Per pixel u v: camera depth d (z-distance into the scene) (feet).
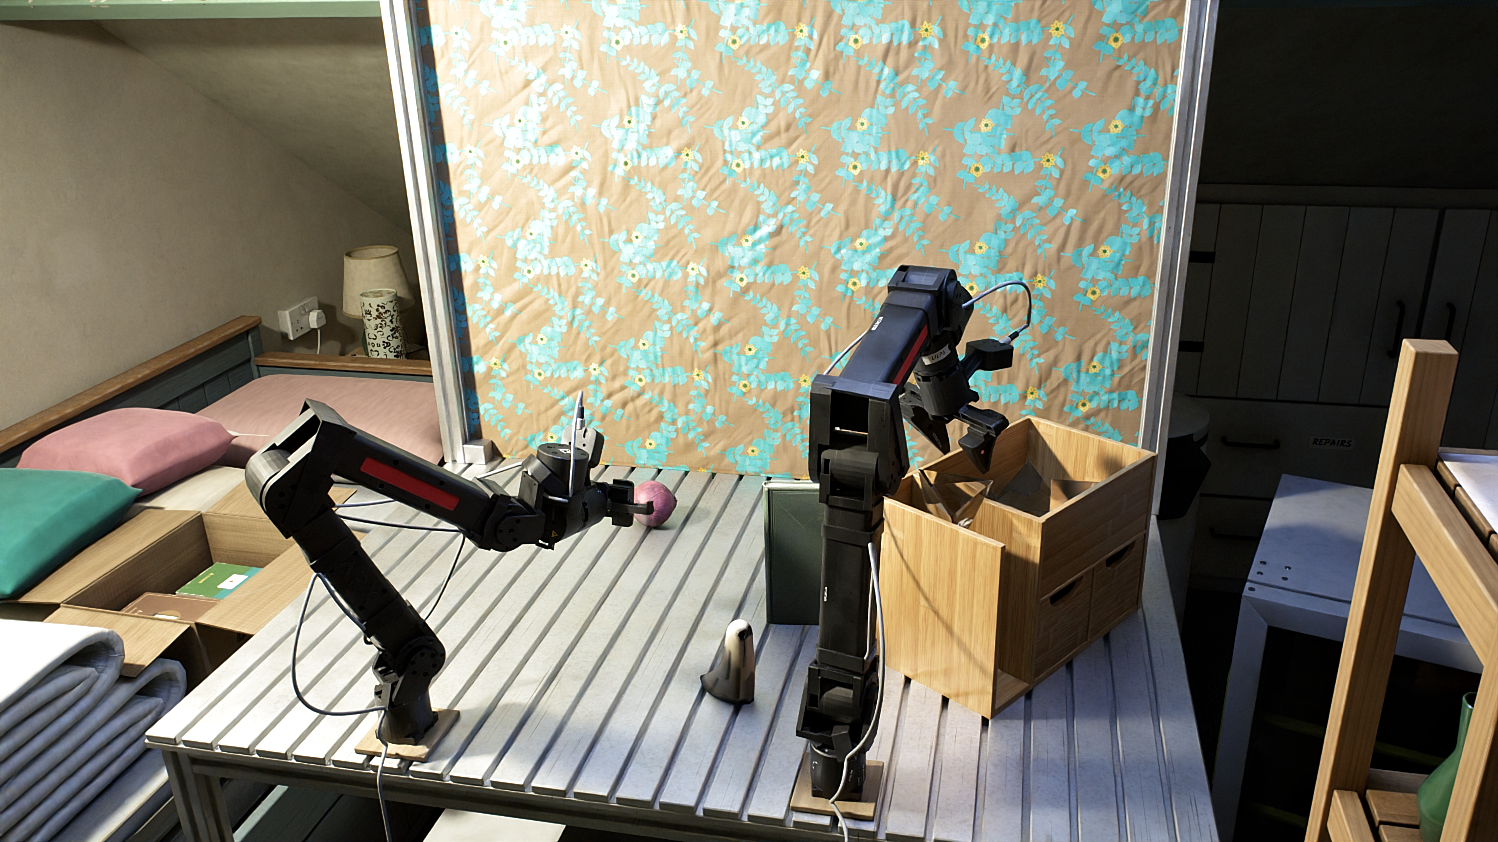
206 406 9.783
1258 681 5.554
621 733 4.572
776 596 5.215
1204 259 9.640
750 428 6.626
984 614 4.461
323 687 4.900
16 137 7.986
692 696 4.785
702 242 6.264
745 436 6.652
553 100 6.140
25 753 5.129
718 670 4.743
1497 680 2.305
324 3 6.984
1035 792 4.207
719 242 6.244
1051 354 6.092
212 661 6.201
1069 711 4.702
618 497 4.922
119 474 7.393
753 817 4.142
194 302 9.804
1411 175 8.984
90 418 7.975
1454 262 9.242
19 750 5.126
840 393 3.832
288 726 4.660
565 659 5.110
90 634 5.467
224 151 10.050
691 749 4.472
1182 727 4.530
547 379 6.783
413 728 4.485
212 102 9.865
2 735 5.075
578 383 6.750
